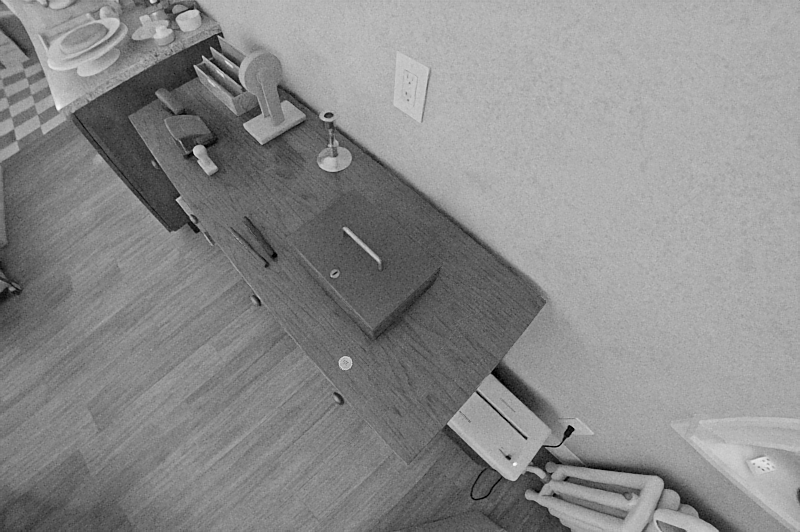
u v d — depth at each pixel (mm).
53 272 1519
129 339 1385
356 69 694
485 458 944
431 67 543
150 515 1042
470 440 932
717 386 457
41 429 1143
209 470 1156
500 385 1007
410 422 551
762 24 211
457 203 738
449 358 607
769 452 476
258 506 1107
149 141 854
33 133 2069
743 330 373
